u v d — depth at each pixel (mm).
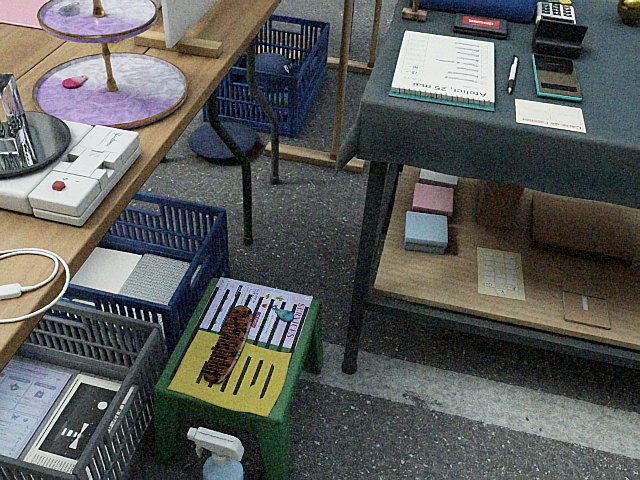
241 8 1307
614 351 1289
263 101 1865
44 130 849
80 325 1357
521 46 1195
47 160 801
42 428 1360
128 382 1191
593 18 1317
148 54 1133
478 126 991
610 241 1482
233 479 1138
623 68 1150
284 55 2587
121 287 1650
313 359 1454
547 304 1351
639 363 1279
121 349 1380
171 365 1217
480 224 1538
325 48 2481
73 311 1325
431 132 1017
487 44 1169
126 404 1220
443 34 1216
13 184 778
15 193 769
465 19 1237
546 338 1304
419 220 1471
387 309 1352
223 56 1143
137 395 1254
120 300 1349
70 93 1007
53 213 774
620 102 1054
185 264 1717
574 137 967
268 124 2250
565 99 1042
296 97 2152
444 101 1019
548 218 1532
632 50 1210
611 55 1188
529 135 981
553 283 1400
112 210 816
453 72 1078
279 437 1170
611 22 1306
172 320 1359
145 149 914
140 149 893
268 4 1330
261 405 1161
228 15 1277
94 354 1419
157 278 1673
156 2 1258
